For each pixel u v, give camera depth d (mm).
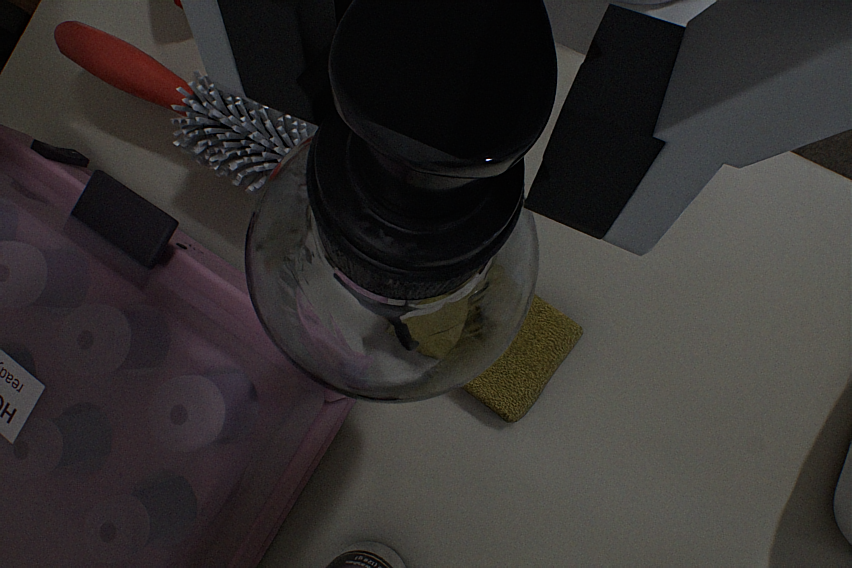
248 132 280
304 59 53
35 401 224
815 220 262
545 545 278
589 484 276
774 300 263
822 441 254
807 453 255
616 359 277
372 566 265
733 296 268
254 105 274
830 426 254
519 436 285
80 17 371
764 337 263
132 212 264
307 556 306
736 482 261
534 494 281
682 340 271
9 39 1122
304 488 309
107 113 360
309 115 60
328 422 265
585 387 280
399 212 54
